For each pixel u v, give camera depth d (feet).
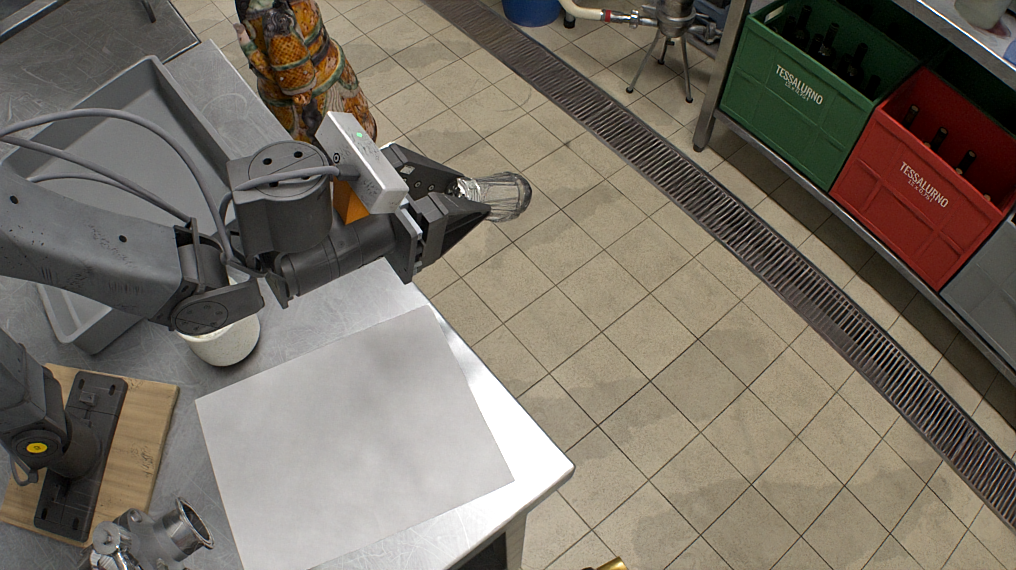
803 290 5.799
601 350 5.493
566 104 6.993
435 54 7.447
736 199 6.292
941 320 5.548
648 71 7.257
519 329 5.607
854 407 5.149
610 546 4.661
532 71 7.267
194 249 1.538
